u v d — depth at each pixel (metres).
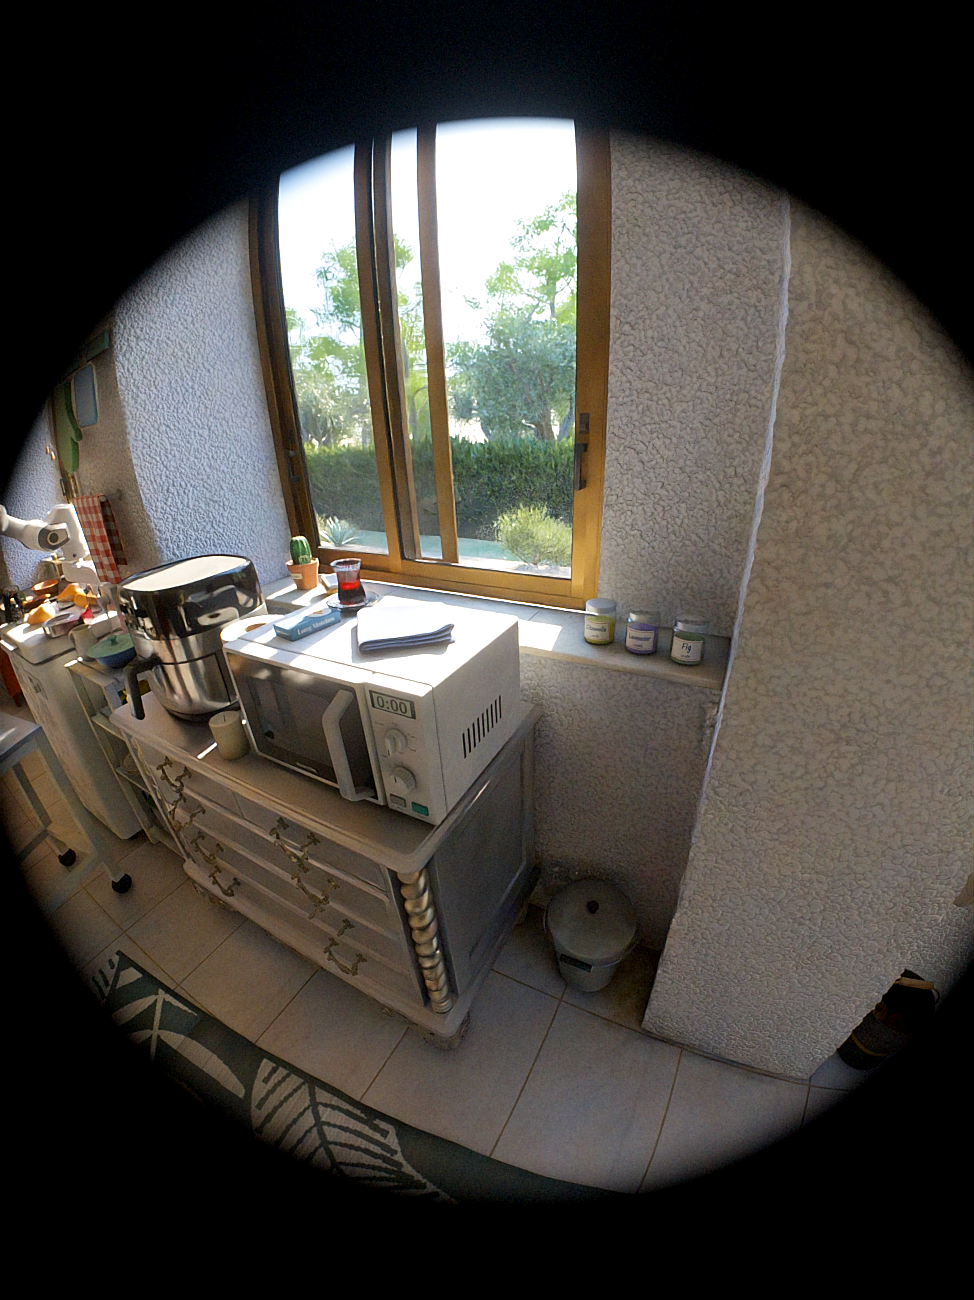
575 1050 1.087
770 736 0.666
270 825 0.920
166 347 1.063
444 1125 0.934
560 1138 0.907
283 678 0.768
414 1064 1.058
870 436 0.468
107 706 1.464
